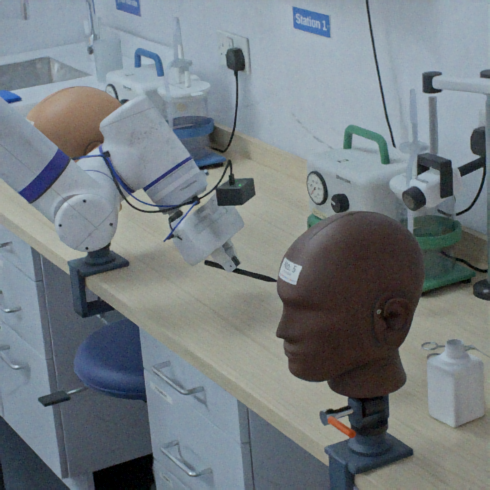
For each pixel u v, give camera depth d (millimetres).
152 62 3713
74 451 3311
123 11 3878
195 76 3369
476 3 2521
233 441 2394
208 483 2533
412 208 2328
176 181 2406
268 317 2464
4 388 3566
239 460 2389
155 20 3717
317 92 3076
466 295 2493
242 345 2361
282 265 1850
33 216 3073
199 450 2534
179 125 3364
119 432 3356
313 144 3143
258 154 3310
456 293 2505
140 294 2606
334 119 3039
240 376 2250
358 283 1810
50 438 3318
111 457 3364
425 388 2164
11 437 3762
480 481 1894
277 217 2954
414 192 2313
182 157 2420
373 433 1946
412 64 2738
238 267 2699
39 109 2602
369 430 1944
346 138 2688
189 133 3254
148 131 2403
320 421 2088
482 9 2510
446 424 2051
